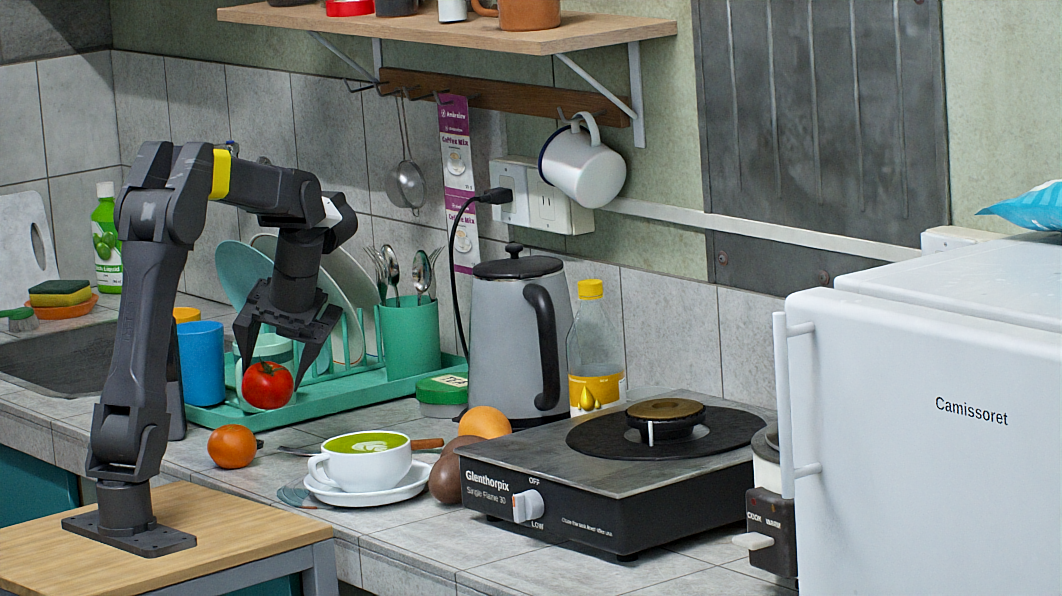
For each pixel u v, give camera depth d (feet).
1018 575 8.046
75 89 15.854
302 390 13.272
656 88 12.039
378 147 13.835
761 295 11.664
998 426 8.007
